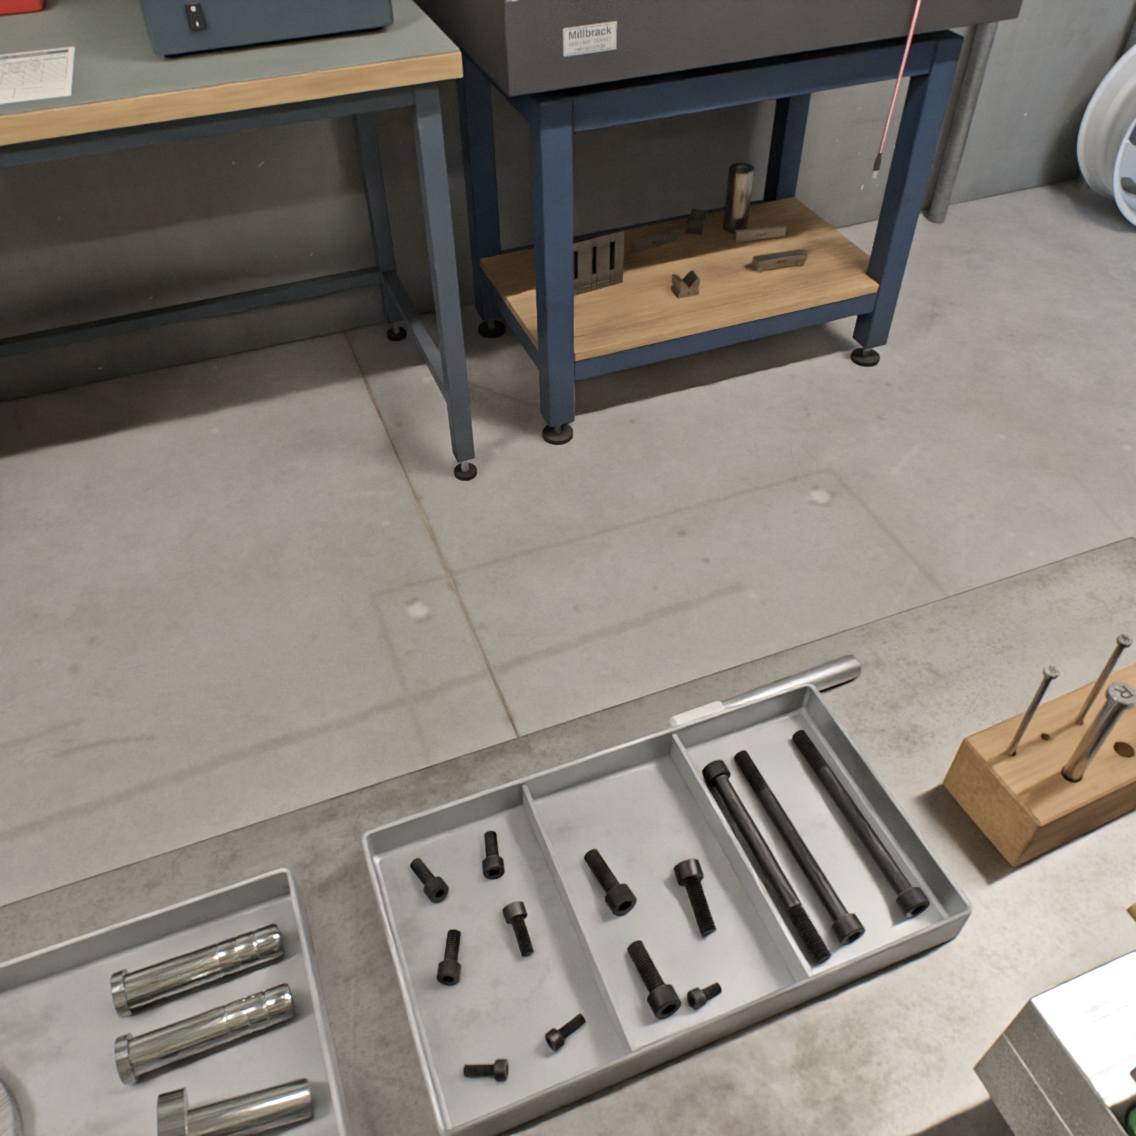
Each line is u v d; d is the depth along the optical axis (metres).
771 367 2.359
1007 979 0.529
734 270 2.251
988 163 2.902
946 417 2.208
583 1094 0.484
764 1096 0.489
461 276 2.514
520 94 1.568
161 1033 0.492
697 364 2.372
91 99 1.336
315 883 0.573
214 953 0.522
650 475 2.078
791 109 2.351
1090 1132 0.378
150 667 1.724
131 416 2.253
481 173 2.174
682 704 0.662
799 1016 0.517
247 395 2.305
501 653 1.736
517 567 1.888
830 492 2.031
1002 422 2.192
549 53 1.542
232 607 1.823
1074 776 0.555
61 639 1.773
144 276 2.222
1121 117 2.637
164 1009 0.520
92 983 0.530
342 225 2.311
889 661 0.686
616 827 0.592
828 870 0.571
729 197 2.325
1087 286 2.609
